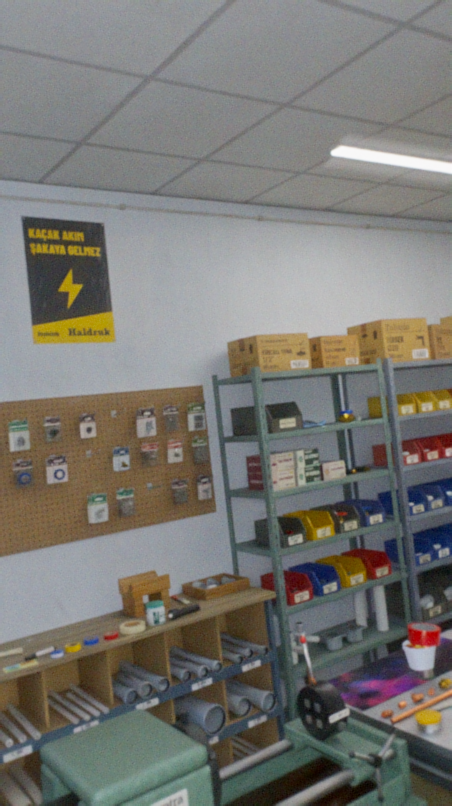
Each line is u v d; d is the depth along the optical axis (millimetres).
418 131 3235
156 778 1500
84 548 3361
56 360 3347
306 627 4087
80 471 3351
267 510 3525
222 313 3906
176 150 3136
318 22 2221
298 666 3616
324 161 3487
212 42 2267
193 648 3523
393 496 4001
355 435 4414
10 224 3269
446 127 3233
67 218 3429
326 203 4237
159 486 3464
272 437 3549
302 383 4199
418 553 4255
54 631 3199
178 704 3375
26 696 3036
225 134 3018
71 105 2595
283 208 4208
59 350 3359
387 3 2163
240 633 3659
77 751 1619
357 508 3944
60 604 3278
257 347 3603
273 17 2164
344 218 4489
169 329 3708
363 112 2953
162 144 3051
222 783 1959
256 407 3527
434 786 3267
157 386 3644
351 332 4329
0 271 3228
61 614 3277
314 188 3914
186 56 2335
